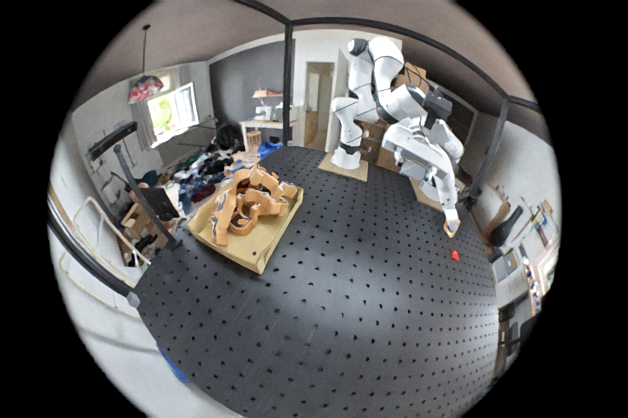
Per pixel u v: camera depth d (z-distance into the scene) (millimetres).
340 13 658
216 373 157
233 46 1641
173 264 344
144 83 439
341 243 459
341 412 102
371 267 398
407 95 257
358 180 739
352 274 383
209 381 132
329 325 283
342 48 1425
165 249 375
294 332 269
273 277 369
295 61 1842
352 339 254
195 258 381
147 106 1366
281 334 263
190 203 1777
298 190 554
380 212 572
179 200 1750
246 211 531
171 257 360
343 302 326
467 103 1669
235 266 380
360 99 556
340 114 618
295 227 498
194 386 277
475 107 1493
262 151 2641
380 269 392
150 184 2004
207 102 2944
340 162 794
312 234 481
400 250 439
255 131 2946
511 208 840
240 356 208
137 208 1260
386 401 102
